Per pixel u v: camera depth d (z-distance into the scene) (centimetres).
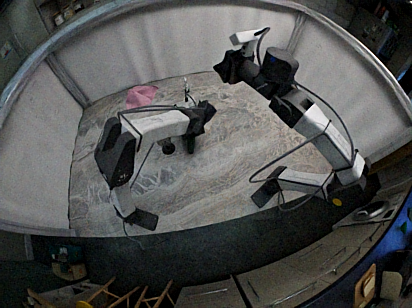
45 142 44.5
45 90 41.2
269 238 127.7
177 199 60.6
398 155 91.2
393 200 70.2
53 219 41.7
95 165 65.3
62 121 58.7
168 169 65.5
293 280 64.0
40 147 41.1
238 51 29.4
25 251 73.3
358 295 28.9
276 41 73.8
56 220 43.5
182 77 89.5
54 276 72.1
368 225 72.8
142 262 115.8
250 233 130.1
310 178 36.8
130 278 107.3
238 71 32.3
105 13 34.1
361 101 44.2
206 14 54.3
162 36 61.4
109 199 59.1
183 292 86.5
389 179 124.7
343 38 37.4
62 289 53.7
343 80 50.4
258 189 61.6
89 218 54.7
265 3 48.3
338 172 24.9
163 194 61.2
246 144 70.8
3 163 17.0
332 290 35.8
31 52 39.9
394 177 113.8
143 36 57.7
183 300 73.2
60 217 47.4
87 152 68.1
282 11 52.3
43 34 36.6
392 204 65.7
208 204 60.1
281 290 58.4
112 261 112.5
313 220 132.7
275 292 58.7
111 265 110.5
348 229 93.3
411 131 18.4
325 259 69.5
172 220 57.2
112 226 54.5
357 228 82.7
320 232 126.8
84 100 77.1
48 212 40.2
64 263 80.8
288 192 62.0
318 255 80.9
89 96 78.4
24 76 21.5
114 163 25.0
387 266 30.4
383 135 35.2
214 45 73.8
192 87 85.5
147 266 114.6
